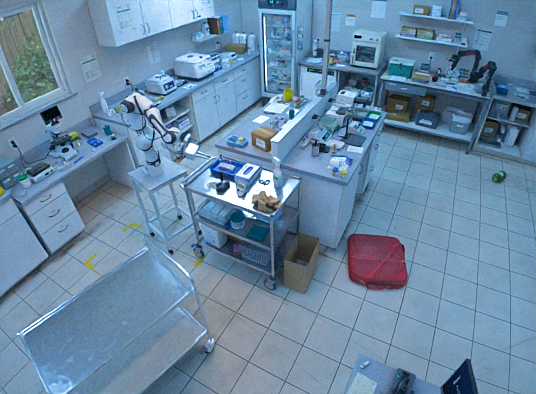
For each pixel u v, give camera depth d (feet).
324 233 9.572
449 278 9.137
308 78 16.312
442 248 10.048
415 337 7.800
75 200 12.242
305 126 9.836
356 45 14.639
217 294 9.009
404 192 12.321
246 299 8.859
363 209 11.625
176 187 12.985
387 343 7.732
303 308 8.591
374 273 8.914
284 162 8.840
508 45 12.796
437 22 13.760
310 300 8.776
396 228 10.823
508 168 13.424
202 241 9.657
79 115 11.411
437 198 11.982
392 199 12.015
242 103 17.500
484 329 7.808
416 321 8.143
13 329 8.079
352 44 14.821
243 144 9.455
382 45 14.551
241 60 16.348
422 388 4.644
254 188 8.173
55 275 9.587
